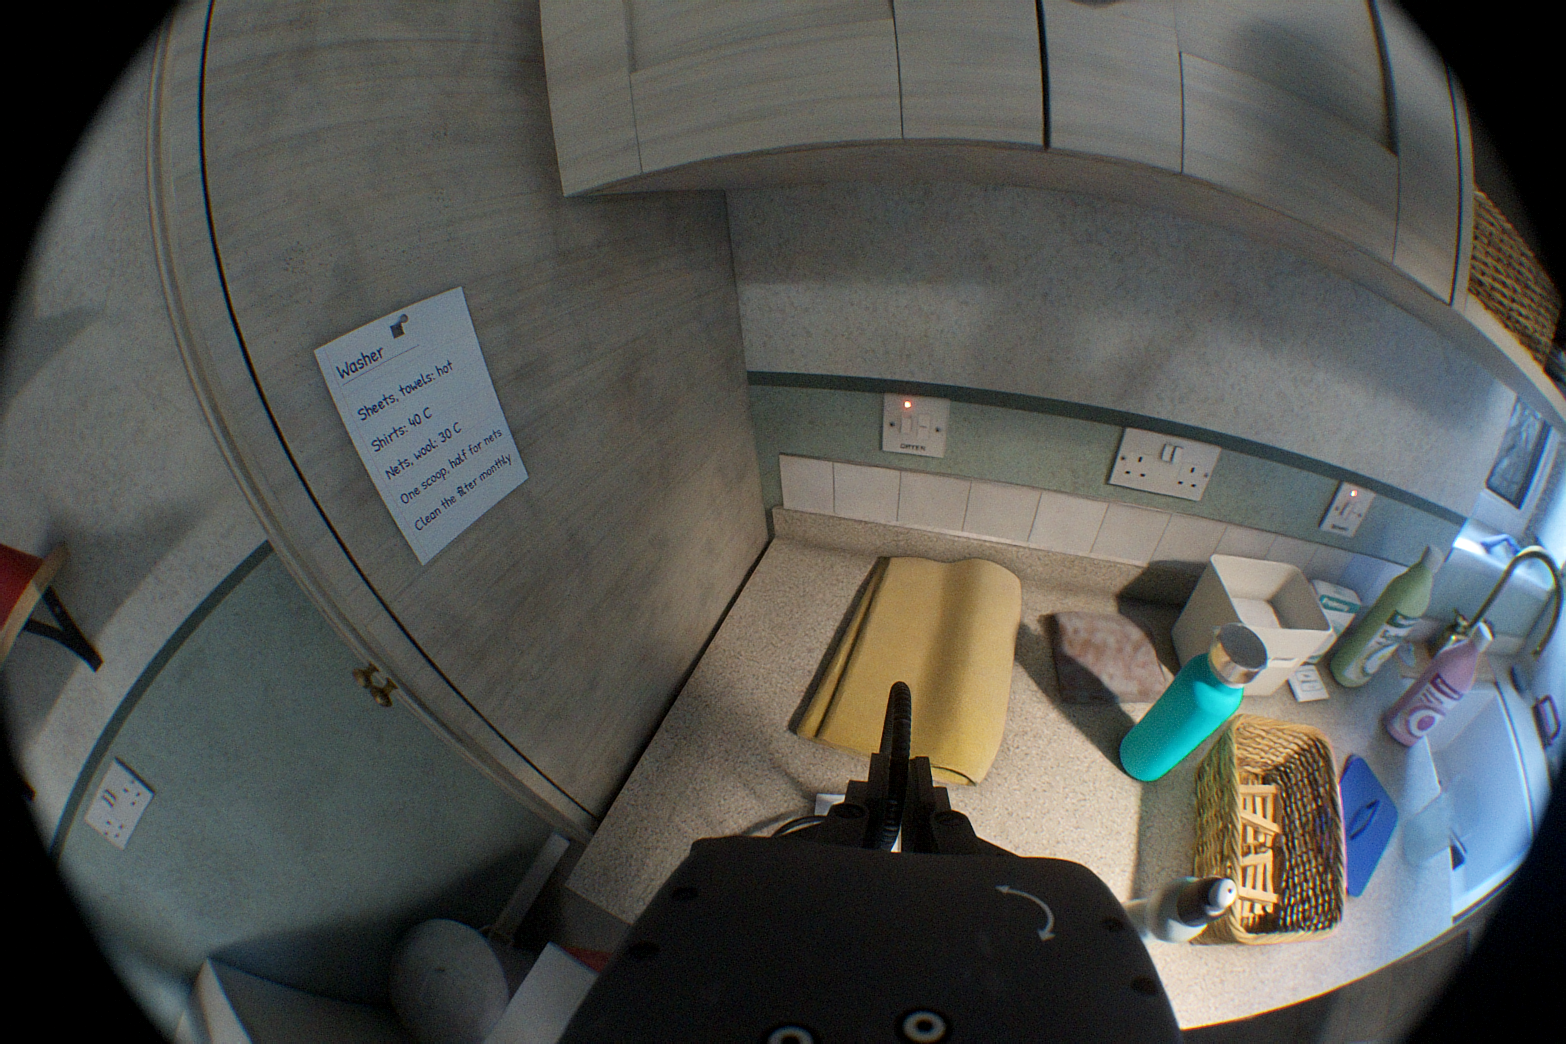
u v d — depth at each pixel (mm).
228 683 341
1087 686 493
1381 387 265
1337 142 66
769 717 526
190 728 261
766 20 155
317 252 136
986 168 262
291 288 129
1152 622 562
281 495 151
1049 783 415
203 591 313
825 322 557
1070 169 204
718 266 512
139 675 190
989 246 430
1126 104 123
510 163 227
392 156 151
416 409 221
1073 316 439
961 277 464
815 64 163
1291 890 200
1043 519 604
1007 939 55
